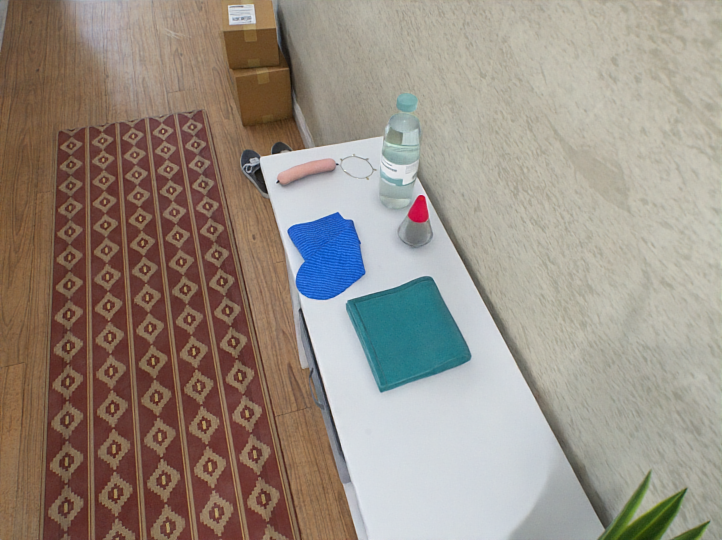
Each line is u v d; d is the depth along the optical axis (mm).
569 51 573
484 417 755
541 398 793
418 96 1000
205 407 1561
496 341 830
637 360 573
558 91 605
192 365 1639
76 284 1804
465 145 856
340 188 1019
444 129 920
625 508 372
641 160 508
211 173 2148
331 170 1036
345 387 775
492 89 741
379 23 1119
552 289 703
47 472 1437
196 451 1484
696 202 459
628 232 545
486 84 754
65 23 2787
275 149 2189
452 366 794
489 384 786
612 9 503
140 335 1696
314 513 1403
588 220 602
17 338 1679
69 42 2683
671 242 495
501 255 818
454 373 795
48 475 1432
